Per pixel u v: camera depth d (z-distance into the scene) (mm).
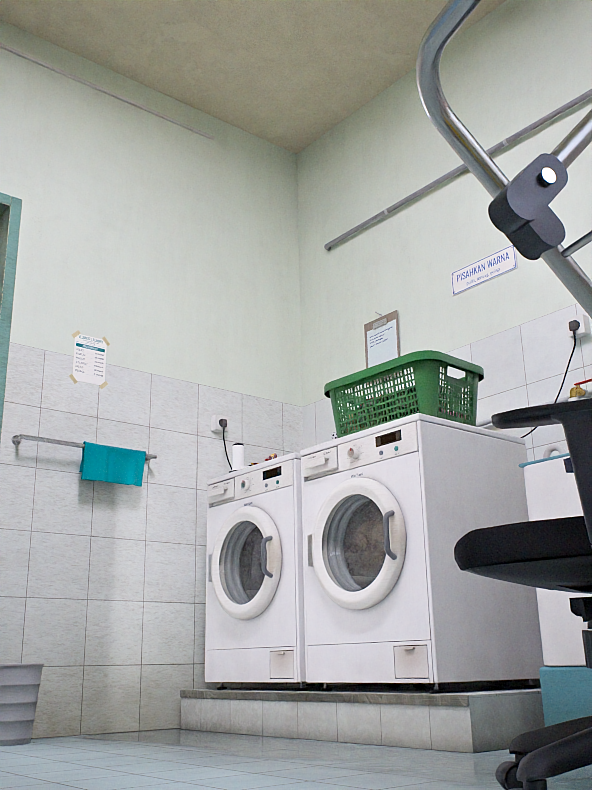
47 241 3597
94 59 3980
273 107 4348
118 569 3427
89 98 3928
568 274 471
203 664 3566
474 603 2616
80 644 3248
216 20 3755
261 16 3737
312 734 2767
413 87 4060
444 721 2358
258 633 3119
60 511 3332
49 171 3690
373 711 2574
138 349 3754
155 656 3435
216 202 4272
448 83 3871
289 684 3820
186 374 3886
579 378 3047
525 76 3509
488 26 3733
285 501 3133
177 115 4251
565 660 2320
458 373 3507
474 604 2615
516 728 2401
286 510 3118
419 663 2492
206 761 2202
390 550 2571
